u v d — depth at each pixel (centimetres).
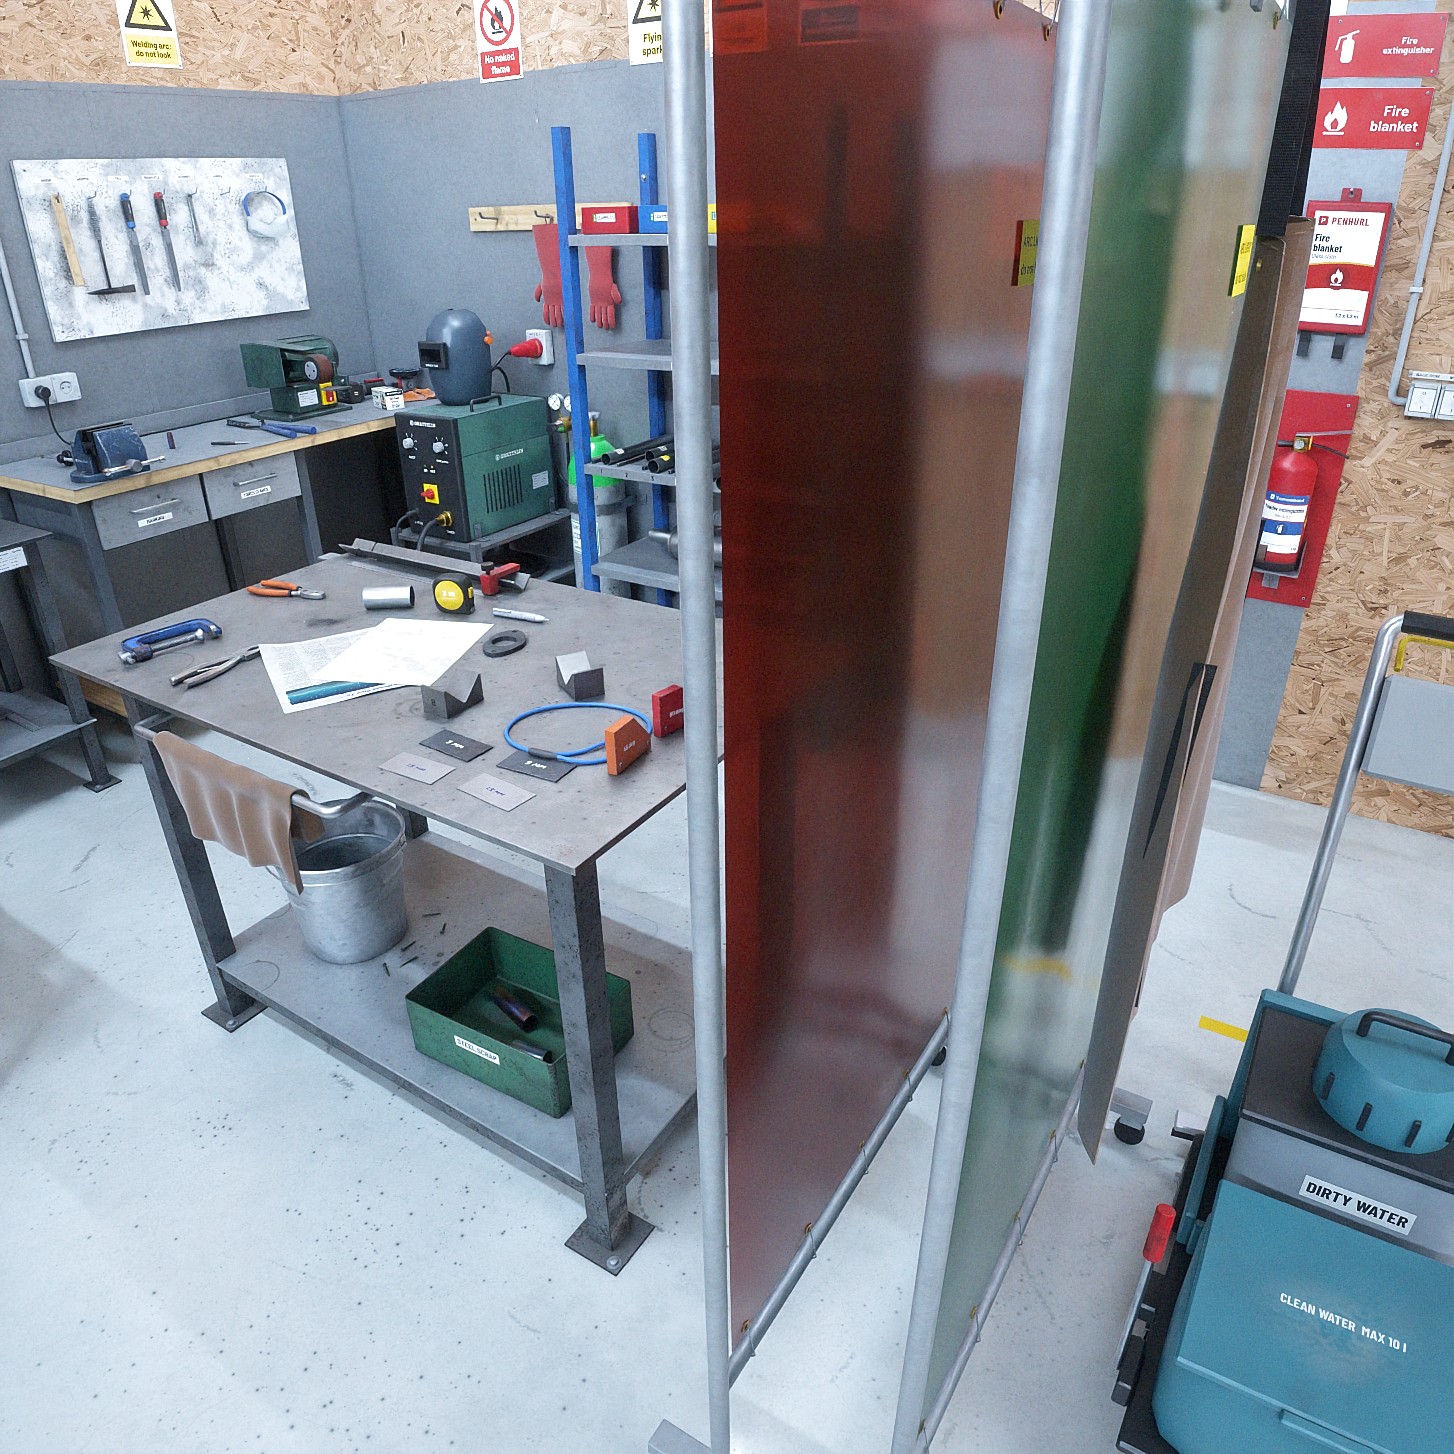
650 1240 169.2
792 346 75.4
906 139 83.2
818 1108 123.5
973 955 70.3
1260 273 79.8
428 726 151.2
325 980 205.3
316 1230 170.7
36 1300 157.5
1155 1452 122.7
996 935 70.0
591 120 325.7
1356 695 270.8
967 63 90.0
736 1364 119.8
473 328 349.0
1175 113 66.0
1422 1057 128.6
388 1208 174.9
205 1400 144.1
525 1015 190.2
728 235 65.0
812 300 76.5
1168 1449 122.9
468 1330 154.9
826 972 114.5
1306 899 150.3
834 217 76.5
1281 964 227.6
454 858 244.0
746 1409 143.8
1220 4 70.9
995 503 126.5
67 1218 171.7
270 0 345.2
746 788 85.7
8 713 301.5
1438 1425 105.7
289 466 334.3
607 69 315.5
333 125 379.3
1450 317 226.7
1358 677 268.8
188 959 234.8
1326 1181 132.7
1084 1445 137.7
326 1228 171.1
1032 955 93.8
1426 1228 127.4
